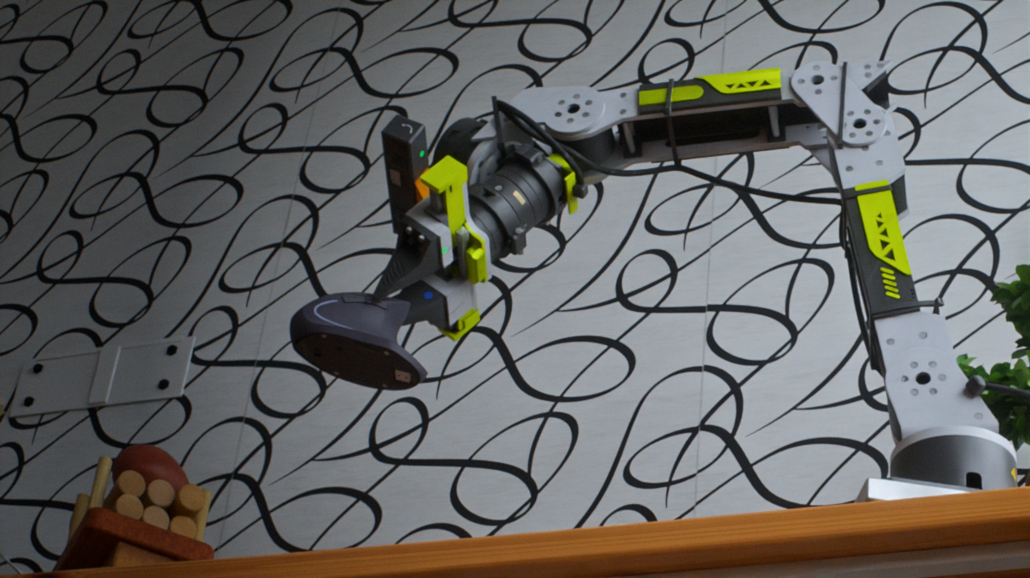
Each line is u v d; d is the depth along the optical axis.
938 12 2.190
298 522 1.962
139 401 2.099
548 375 2.005
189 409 2.080
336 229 2.187
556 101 1.623
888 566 1.284
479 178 1.614
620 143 1.667
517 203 1.576
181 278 2.197
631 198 2.120
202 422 2.065
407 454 1.984
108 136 2.373
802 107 1.660
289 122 2.308
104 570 1.377
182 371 2.108
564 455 1.944
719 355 1.976
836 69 1.618
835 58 2.180
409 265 1.510
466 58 2.305
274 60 2.382
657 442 1.931
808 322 1.977
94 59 2.472
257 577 1.346
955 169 2.053
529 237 2.118
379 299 1.504
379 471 1.979
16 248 2.294
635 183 2.132
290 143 2.286
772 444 1.902
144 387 2.107
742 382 1.951
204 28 2.453
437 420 2.001
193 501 1.582
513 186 1.579
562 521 1.900
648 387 1.971
